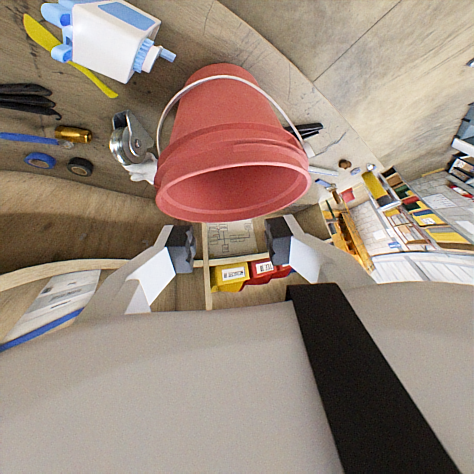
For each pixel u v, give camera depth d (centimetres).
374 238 564.5
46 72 21.1
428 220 357.5
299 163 14.6
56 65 20.7
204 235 45.1
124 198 55.2
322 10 91.3
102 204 48.9
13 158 34.9
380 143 238.6
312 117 37.8
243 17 92.5
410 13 95.2
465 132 233.9
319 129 39.1
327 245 5.3
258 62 26.2
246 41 23.4
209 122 14.9
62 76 22.1
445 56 125.6
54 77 21.9
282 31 101.1
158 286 5.4
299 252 5.9
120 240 45.7
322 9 90.8
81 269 24.6
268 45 24.2
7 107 23.0
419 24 101.5
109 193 52.7
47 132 30.0
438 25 104.1
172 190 19.3
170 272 6.1
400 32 104.3
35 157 33.3
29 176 39.9
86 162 38.7
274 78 28.8
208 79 17.6
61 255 35.1
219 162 11.7
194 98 19.2
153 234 53.7
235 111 15.7
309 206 100.9
